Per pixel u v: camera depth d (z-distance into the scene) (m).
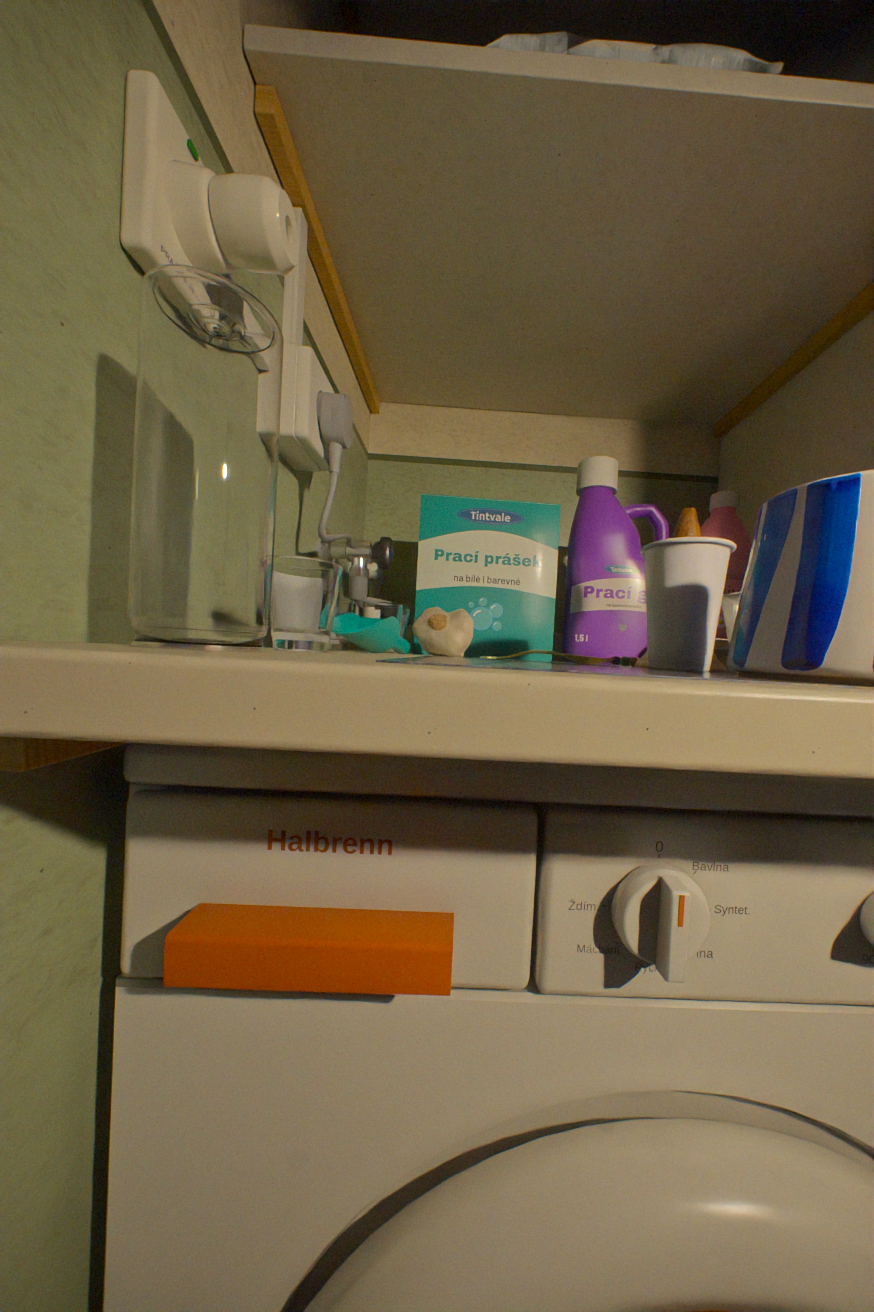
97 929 0.239
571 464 0.797
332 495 0.431
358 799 0.233
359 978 0.201
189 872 0.224
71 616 0.212
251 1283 0.233
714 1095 0.246
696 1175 0.207
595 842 0.229
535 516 0.599
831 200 0.408
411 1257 0.207
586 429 0.796
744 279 0.495
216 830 0.224
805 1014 0.238
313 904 0.226
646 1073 0.236
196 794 0.228
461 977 0.229
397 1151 0.234
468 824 0.227
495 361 0.658
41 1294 0.217
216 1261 0.232
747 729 0.137
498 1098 0.235
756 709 0.137
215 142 0.303
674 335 0.586
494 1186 0.214
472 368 0.677
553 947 0.230
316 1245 0.234
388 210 0.440
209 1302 0.233
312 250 0.465
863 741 0.138
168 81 0.256
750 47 0.552
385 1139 0.233
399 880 0.227
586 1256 0.192
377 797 0.237
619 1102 0.245
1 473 0.177
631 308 0.545
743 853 0.231
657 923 0.217
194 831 0.223
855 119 0.347
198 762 0.225
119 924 0.254
